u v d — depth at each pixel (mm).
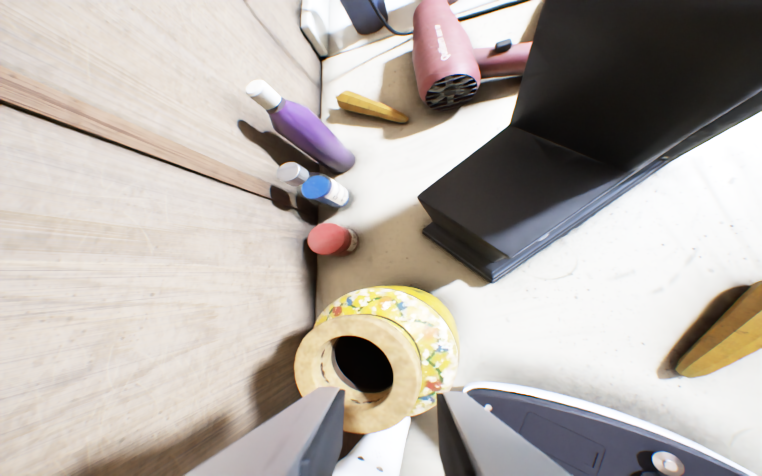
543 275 244
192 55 207
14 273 112
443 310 172
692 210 220
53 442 116
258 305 238
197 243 191
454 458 50
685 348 200
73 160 134
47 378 116
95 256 137
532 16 319
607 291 225
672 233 220
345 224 333
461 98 319
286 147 311
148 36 177
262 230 255
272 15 319
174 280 172
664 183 231
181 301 175
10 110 116
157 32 183
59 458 117
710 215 215
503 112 299
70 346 124
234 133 237
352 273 312
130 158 158
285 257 283
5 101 113
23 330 112
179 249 178
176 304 172
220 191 215
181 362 170
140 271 155
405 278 288
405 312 149
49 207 124
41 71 127
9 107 116
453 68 258
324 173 366
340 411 68
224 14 245
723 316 192
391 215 314
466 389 199
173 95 188
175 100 189
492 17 338
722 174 219
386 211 318
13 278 111
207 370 185
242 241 230
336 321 130
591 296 228
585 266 235
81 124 136
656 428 167
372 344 227
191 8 212
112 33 157
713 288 203
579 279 234
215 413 187
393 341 118
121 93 158
